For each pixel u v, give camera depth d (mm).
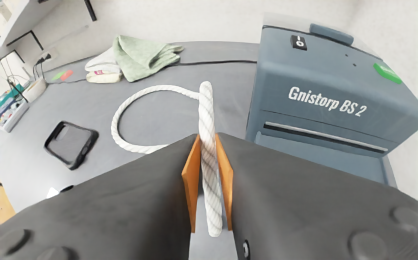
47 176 171
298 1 265
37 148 214
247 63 316
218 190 84
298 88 91
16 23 192
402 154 128
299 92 93
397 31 118
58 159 176
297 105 103
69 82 383
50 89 406
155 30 420
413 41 93
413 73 105
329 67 84
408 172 111
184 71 312
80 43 480
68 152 196
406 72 118
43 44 479
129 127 224
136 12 368
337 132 107
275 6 296
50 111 298
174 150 54
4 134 278
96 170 179
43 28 394
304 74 83
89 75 325
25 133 256
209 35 410
